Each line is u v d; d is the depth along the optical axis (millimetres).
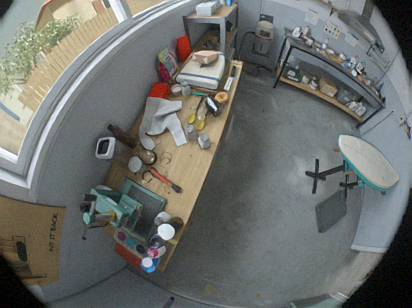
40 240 187
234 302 674
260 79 1974
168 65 778
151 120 780
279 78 1647
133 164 620
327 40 849
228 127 1682
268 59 1930
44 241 208
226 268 961
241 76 2048
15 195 135
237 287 801
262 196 1267
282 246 950
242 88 1930
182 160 656
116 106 623
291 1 811
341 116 1439
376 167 355
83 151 490
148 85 812
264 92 1847
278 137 1520
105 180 662
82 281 350
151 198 566
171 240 493
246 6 1235
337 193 980
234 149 1550
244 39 1799
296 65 1707
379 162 350
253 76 2021
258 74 1997
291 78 1597
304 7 769
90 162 542
